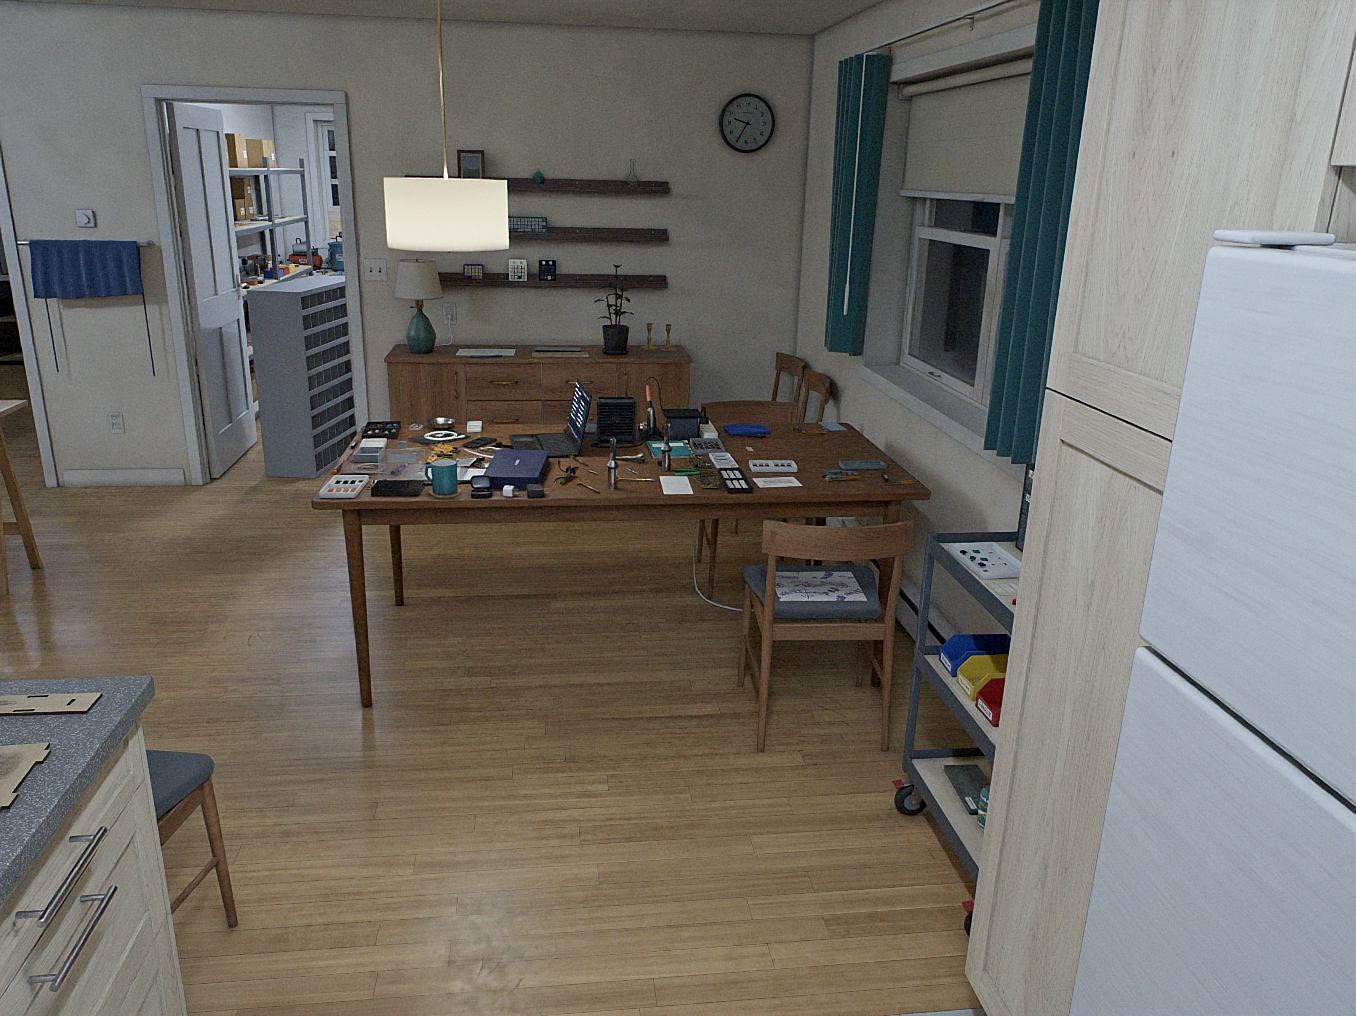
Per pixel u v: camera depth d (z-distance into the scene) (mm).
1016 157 3341
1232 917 1083
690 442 3874
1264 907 1034
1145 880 1241
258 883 2582
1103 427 1575
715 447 3851
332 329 6082
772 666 3790
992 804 1993
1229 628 1080
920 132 4185
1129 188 1509
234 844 2727
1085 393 1626
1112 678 1576
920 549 4002
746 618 3532
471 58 5246
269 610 4159
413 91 5260
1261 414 1027
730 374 5935
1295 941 992
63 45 5003
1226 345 1078
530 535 5085
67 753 1487
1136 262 1494
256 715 3366
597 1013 2209
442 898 2545
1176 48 1392
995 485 3325
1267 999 1032
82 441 5600
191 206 5480
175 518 5201
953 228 4056
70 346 5440
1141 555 1494
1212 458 1103
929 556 2706
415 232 3255
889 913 2531
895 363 4683
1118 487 1551
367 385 5697
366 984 2272
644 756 3186
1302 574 975
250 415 6514
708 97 5447
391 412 5315
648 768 3122
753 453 3797
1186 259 1378
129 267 5260
